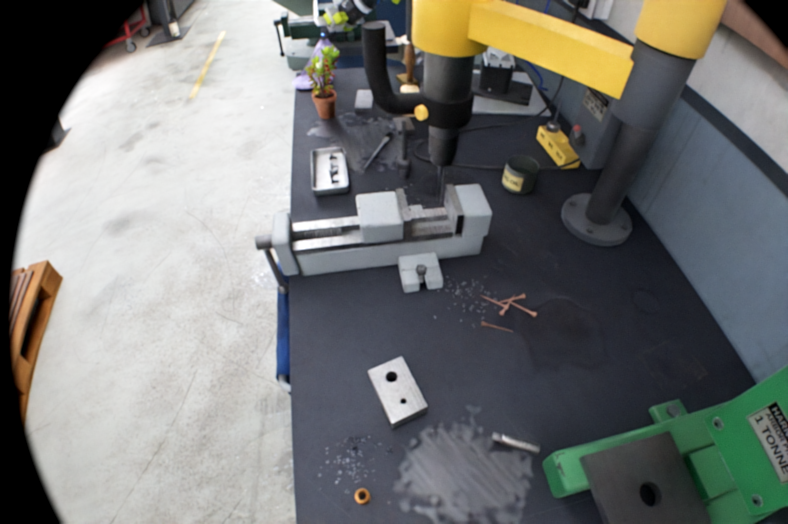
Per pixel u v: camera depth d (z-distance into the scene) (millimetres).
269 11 3952
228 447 1291
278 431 1340
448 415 494
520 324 584
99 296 1602
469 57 393
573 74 316
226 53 3193
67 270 1673
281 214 564
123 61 3200
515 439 468
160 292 1640
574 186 797
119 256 1744
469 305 598
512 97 974
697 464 426
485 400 510
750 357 564
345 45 1213
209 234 1861
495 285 625
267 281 1716
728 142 539
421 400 480
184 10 4010
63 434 1234
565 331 583
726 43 491
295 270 583
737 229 555
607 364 555
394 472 449
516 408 506
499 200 750
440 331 567
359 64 1725
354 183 750
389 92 419
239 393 1407
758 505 231
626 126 563
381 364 529
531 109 963
